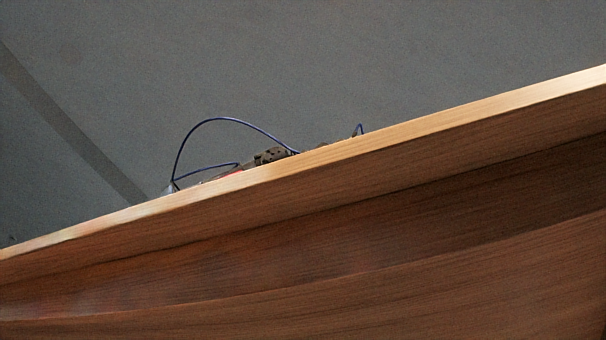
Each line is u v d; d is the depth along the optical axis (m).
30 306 0.542
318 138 3.273
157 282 0.457
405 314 0.585
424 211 0.369
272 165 0.409
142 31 2.641
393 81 2.868
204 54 2.771
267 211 0.427
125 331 0.701
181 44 2.716
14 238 4.614
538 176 0.337
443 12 2.467
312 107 3.064
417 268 0.351
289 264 0.397
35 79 2.913
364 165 0.375
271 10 2.530
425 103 2.984
